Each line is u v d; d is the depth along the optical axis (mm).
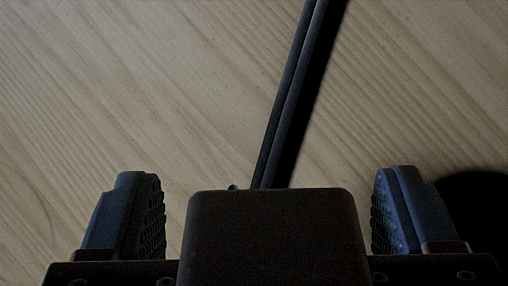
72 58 281
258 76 243
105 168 291
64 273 155
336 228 129
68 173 302
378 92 223
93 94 282
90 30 272
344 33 223
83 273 155
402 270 153
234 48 244
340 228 129
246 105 248
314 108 236
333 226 130
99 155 290
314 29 223
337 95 230
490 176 214
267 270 119
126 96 274
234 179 261
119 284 151
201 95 256
